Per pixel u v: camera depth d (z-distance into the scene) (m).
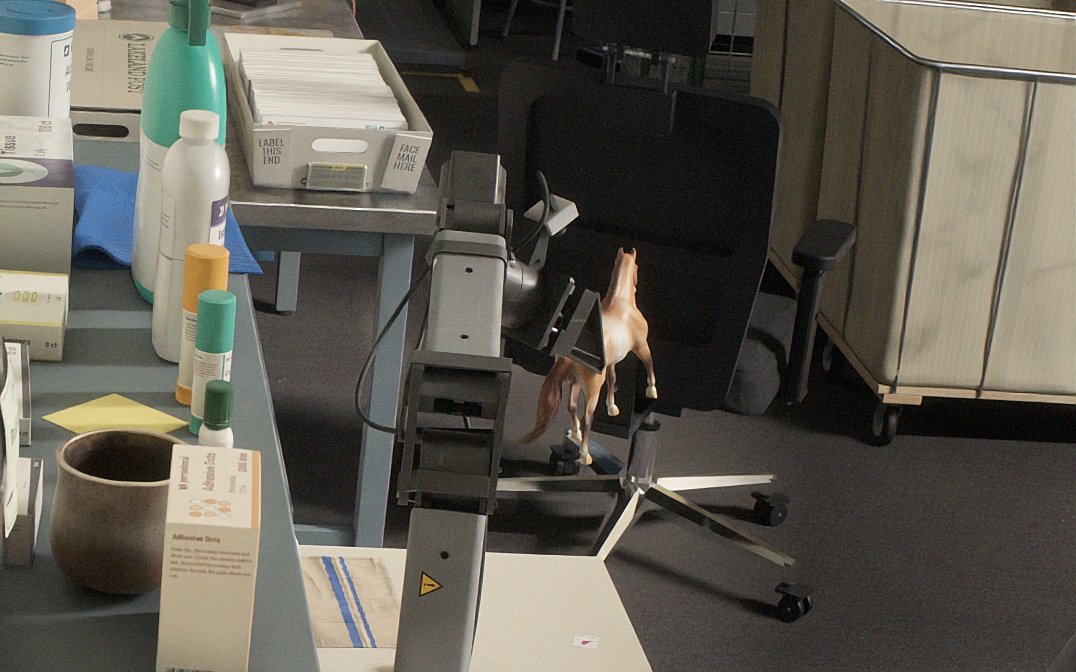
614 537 4.287
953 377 4.933
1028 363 4.914
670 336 4.026
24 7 2.218
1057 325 4.863
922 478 4.914
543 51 8.446
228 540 1.300
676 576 4.420
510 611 2.469
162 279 1.816
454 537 1.885
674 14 3.681
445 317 1.940
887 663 4.115
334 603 2.469
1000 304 4.866
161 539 1.429
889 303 4.876
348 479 4.782
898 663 4.117
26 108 2.212
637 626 4.220
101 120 3.785
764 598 4.345
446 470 1.886
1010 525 4.702
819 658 4.126
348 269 6.020
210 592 1.312
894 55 4.823
